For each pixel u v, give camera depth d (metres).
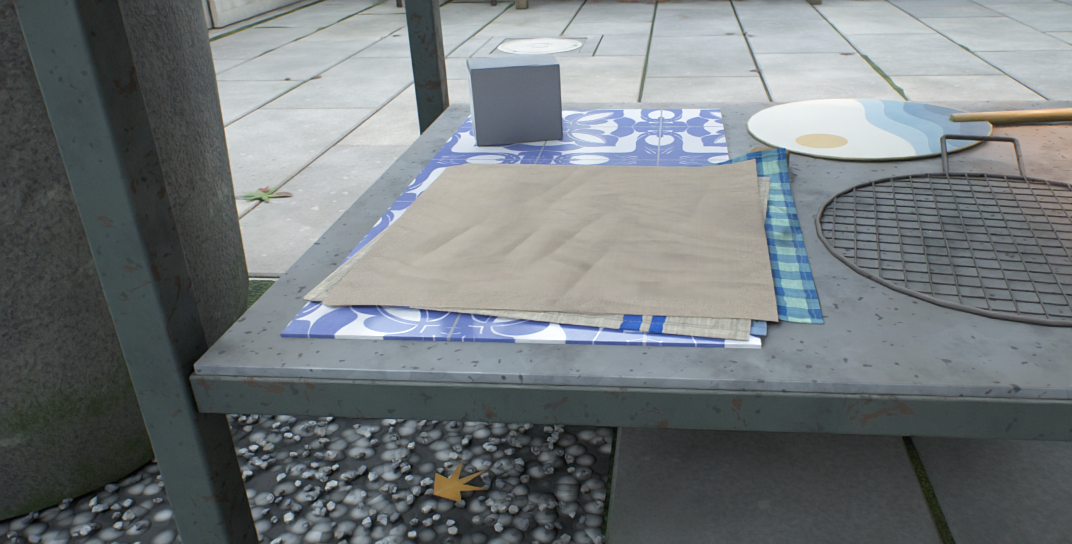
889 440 0.761
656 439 0.772
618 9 3.260
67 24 0.381
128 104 0.413
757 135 0.826
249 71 2.373
